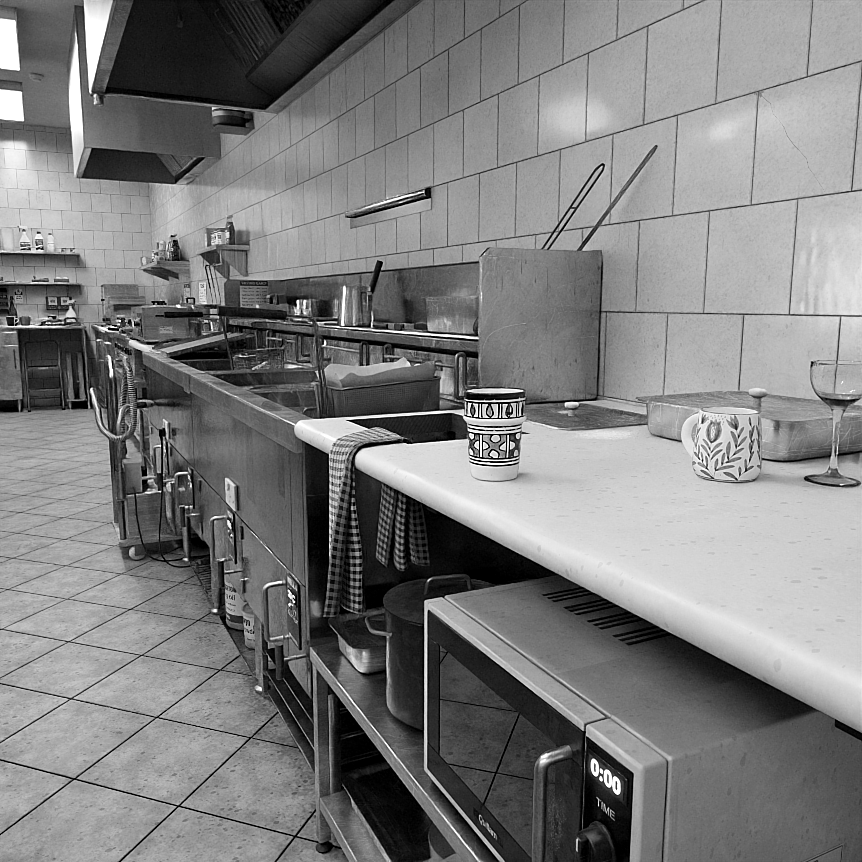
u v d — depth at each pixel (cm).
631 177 168.3
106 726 213.1
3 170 822.2
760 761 77.6
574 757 80.0
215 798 182.2
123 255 885.4
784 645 53.8
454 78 243.1
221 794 183.7
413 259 278.4
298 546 166.2
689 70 157.4
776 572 67.4
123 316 786.5
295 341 304.6
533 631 99.8
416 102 267.7
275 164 425.4
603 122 181.9
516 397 99.5
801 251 137.3
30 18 515.8
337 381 183.2
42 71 634.1
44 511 432.3
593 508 88.3
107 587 317.1
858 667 49.9
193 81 395.2
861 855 88.0
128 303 802.7
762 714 79.6
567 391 184.8
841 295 131.0
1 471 534.3
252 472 199.6
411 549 137.1
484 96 228.0
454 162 246.7
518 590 114.0
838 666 50.4
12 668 246.8
